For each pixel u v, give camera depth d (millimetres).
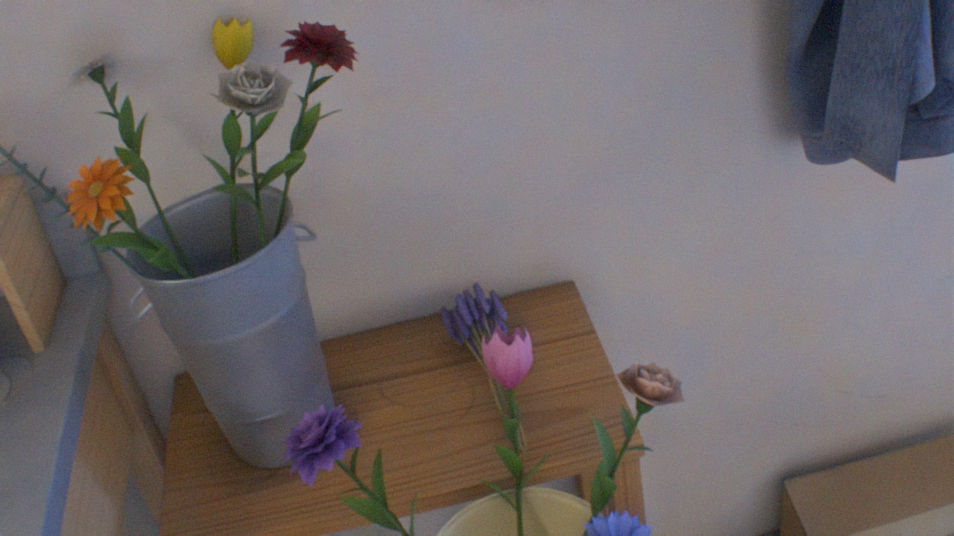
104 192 681
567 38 974
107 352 1012
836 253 1177
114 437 998
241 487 927
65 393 829
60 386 838
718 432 1298
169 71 917
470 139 1013
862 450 1380
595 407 944
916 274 1221
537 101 1004
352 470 767
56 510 726
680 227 1115
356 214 1034
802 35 915
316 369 922
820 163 1045
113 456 979
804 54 956
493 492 896
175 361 1088
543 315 1075
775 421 1309
